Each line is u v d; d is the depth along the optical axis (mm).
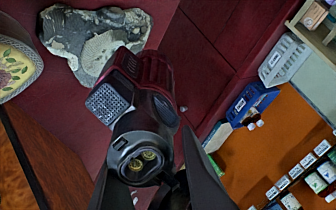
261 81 1751
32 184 277
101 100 159
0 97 299
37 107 387
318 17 1352
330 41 1422
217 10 1663
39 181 288
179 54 1907
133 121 149
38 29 310
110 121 161
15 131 307
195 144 133
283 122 1837
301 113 1752
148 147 141
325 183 1502
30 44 284
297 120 1775
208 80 1780
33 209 269
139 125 146
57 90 384
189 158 128
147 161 153
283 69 1786
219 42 1686
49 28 300
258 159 1997
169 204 150
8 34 260
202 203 110
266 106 1820
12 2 277
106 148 548
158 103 167
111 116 161
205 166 123
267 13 1468
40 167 313
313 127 1717
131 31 357
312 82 1682
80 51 334
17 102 364
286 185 1568
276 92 1767
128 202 153
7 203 274
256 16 1510
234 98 1747
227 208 104
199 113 1868
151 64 216
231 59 1649
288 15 1400
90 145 514
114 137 146
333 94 1617
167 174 152
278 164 1903
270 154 1931
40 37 303
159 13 381
